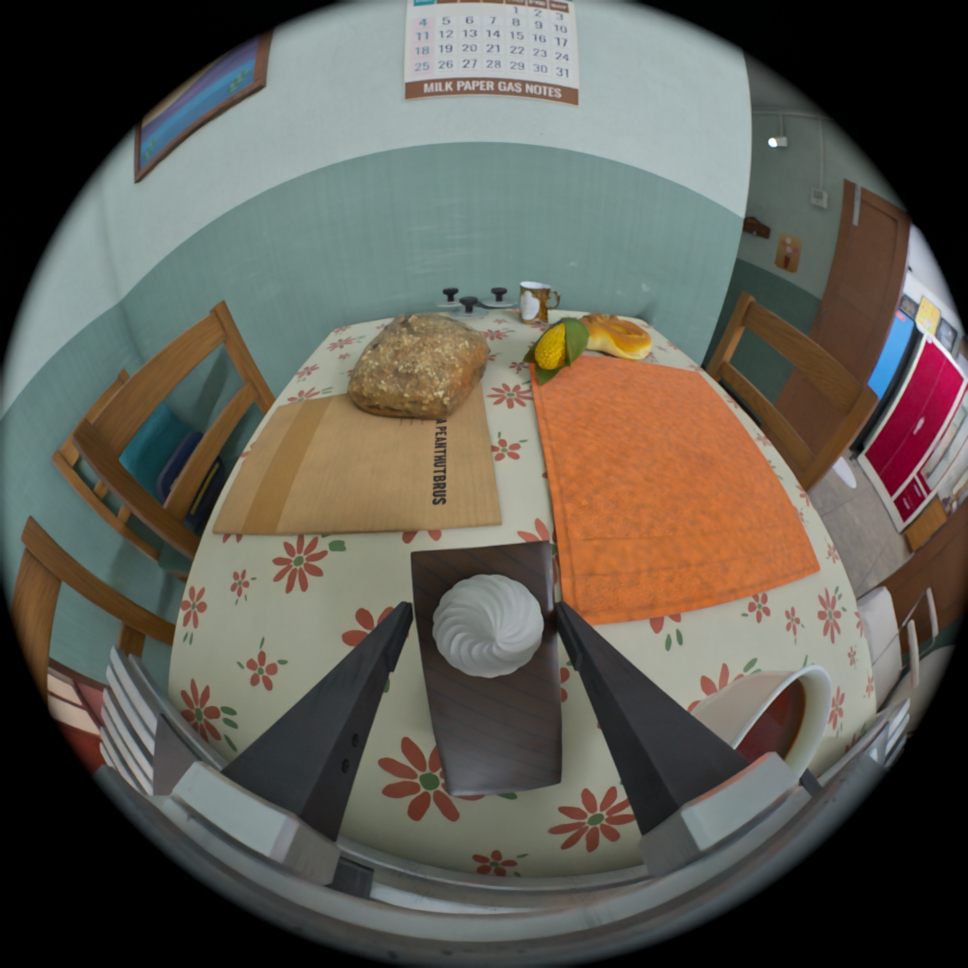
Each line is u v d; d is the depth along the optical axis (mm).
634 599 171
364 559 197
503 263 501
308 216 344
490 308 582
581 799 87
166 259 244
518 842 68
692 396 344
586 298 569
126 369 336
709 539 196
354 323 564
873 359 386
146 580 411
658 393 341
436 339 261
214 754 67
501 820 80
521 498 234
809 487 281
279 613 162
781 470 254
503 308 584
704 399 342
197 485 286
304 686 130
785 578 159
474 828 76
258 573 181
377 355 258
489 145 290
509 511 226
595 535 205
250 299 442
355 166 286
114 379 293
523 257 492
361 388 268
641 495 229
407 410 274
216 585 167
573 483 239
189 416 626
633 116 193
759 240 893
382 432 285
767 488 230
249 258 366
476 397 322
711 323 593
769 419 375
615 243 458
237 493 231
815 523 195
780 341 311
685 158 246
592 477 243
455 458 259
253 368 420
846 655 83
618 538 203
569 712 128
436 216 407
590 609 169
